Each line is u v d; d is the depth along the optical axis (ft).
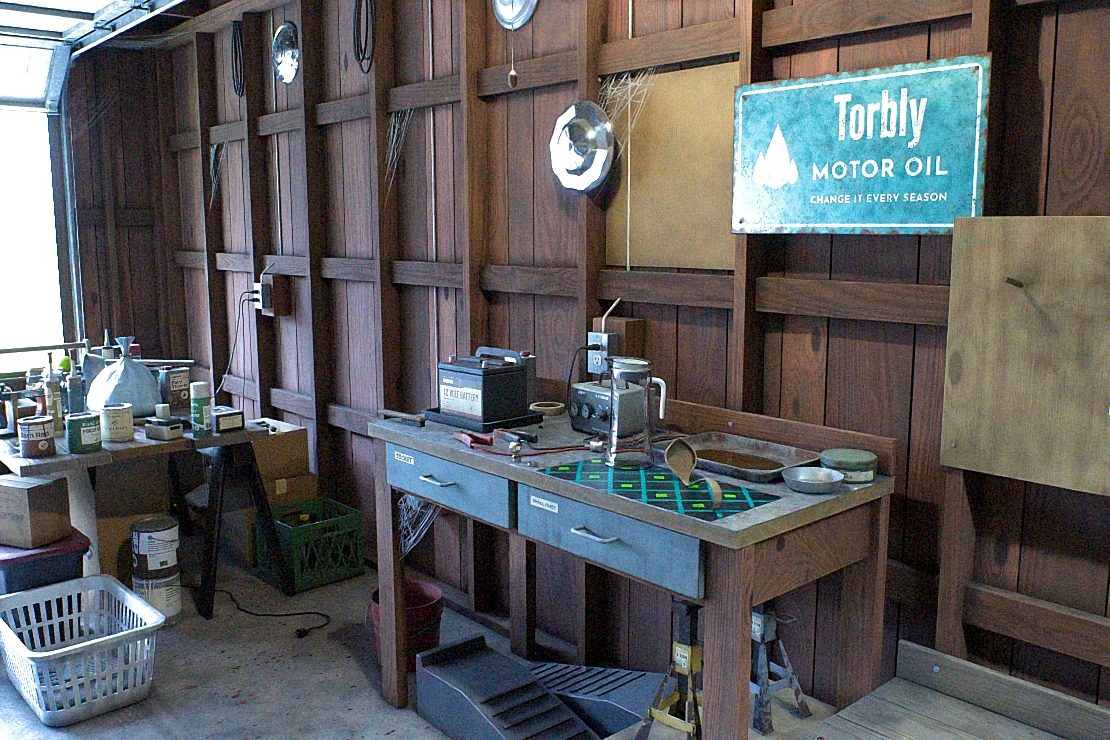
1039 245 6.246
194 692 9.924
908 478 7.498
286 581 12.491
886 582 7.560
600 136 9.187
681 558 6.358
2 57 15.547
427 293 12.354
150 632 9.620
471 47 10.792
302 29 13.604
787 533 6.497
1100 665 6.555
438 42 11.627
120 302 18.452
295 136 14.674
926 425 7.340
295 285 15.162
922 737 6.445
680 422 8.766
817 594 8.271
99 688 9.351
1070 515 6.587
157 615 9.804
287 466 13.887
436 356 12.276
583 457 7.871
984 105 6.454
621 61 9.165
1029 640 6.734
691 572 6.302
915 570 7.384
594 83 9.419
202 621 11.736
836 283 7.639
